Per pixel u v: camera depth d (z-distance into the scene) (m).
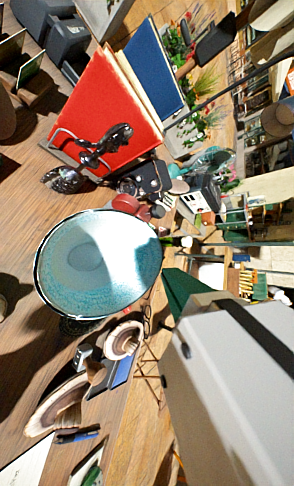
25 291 0.231
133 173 0.329
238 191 3.214
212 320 0.056
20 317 0.225
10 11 0.230
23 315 0.228
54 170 0.235
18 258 0.226
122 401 0.379
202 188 0.848
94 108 0.188
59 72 0.286
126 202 0.297
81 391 0.258
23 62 0.221
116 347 0.341
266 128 0.323
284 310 0.067
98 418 0.323
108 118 0.197
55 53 0.261
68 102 0.186
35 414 0.213
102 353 0.337
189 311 0.079
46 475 0.244
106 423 0.338
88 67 0.150
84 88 0.168
